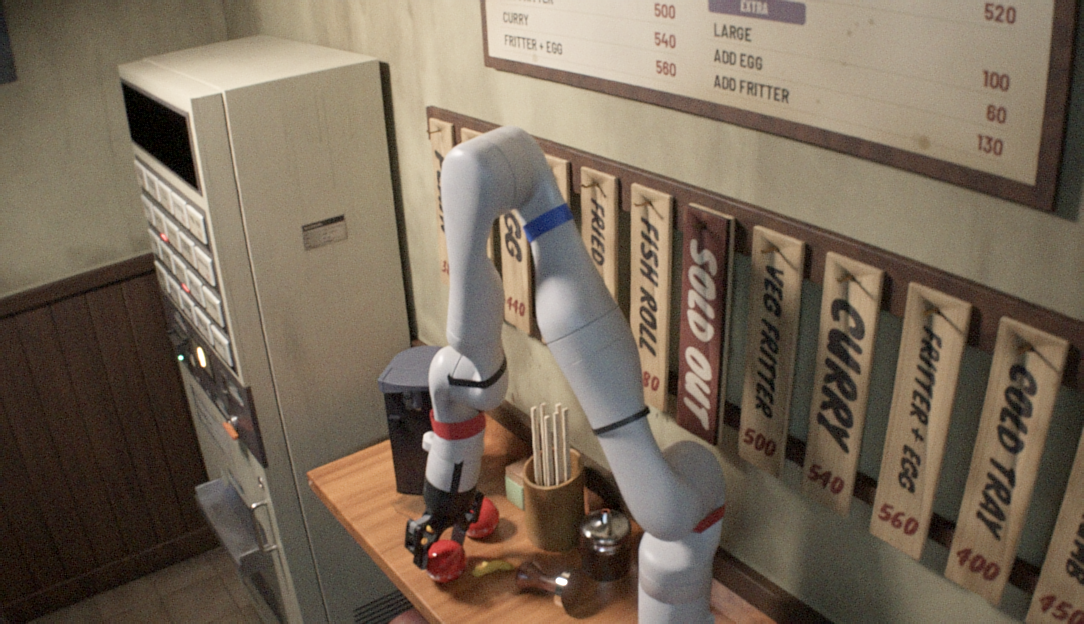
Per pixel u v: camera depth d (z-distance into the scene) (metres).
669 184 1.133
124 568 2.730
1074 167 0.717
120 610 2.637
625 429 1.035
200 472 2.809
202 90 1.532
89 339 2.458
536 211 1.063
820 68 0.894
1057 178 0.723
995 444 0.836
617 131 1.209
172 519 2.798
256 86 1.539
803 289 1.027
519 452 1.673
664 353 1.220
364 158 1.712
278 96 1.569
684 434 1.287
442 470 1.285
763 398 1.089
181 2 2.307
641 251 1.201
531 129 1.368
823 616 1.152
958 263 0.847
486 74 1.422
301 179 1.650
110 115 2.296
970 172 0.792
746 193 1.054
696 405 1.182
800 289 1.001
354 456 1.724
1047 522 0.837
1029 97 0.719
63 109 2.213
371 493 1.617
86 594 2.672
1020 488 0.823
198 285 1.761
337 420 1.869
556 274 1.039
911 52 0.802
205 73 1.677
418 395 1.487
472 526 1.468
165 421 2.683
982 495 0.862
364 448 1.932
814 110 0.918
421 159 1.683
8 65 2.083
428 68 1.564
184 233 1.776
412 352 1.574
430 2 1.494
